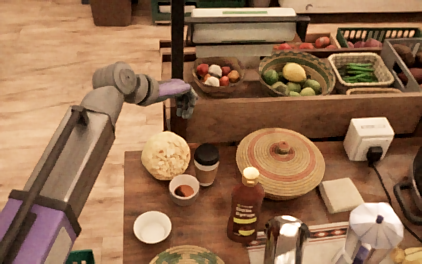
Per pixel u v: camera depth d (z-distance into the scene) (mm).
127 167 1257
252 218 1051
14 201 705
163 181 1231
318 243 1125
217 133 1345
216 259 1064
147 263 1062
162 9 3146
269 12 1238
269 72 1499
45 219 689
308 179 1150
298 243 996
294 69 1485
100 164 824
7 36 3051
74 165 753
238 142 2310
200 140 1356
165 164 1165
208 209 1176
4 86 2704
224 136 1357
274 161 1168
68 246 737
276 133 1244
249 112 1303
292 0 3175
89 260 1505
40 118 2538
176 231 1126
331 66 1558
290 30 1245
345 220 1177
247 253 1095
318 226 1159
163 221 1125
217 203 1191
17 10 3275
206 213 1168
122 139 2464
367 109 1351
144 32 3177
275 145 1206
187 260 1067
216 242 1111
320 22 3401
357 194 1203
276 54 1570
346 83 1493
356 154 1293
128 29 3191
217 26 1215
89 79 2794
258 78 1594
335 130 1396
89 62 2909
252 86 1562
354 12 3529
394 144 1379
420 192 1154
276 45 2017
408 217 1129
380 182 1273
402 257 1066
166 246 1095
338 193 1198
